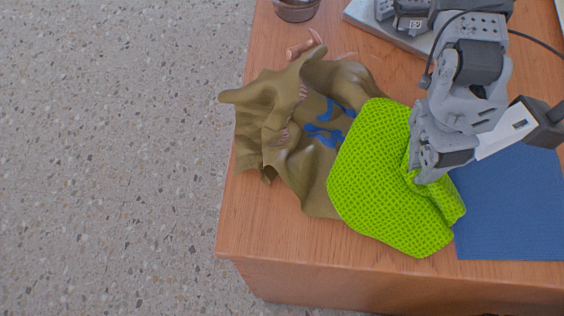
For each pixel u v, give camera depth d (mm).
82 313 1213
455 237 487
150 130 1476
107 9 1724
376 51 608
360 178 457
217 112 1507
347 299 908
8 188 1382
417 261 478
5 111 1512
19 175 1403
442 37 326
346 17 622
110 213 1345
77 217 1339
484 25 320
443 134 364
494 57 310
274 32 623
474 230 488
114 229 1322
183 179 1396
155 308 1220
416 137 386
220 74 1579
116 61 1608
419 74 590
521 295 609
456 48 320
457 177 516
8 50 1635
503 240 482
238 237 491
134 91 1548
